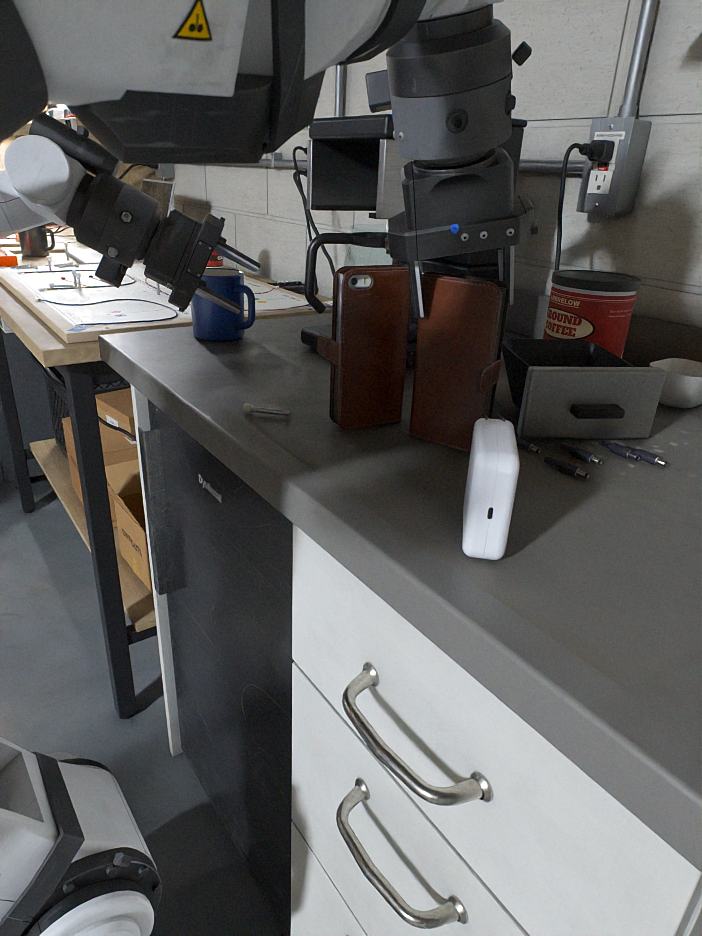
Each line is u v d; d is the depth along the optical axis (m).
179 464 0.926
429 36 0.425
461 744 0.450
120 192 0.731
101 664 1.584
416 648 0.471
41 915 0.506
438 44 0.420
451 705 0.450
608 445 0.629
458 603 0.395
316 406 0.712
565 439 0.653
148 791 1.271
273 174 1.657
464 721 0.441
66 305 1.243
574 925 0.392
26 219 0.766
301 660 0.647
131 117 0.205
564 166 0.826
